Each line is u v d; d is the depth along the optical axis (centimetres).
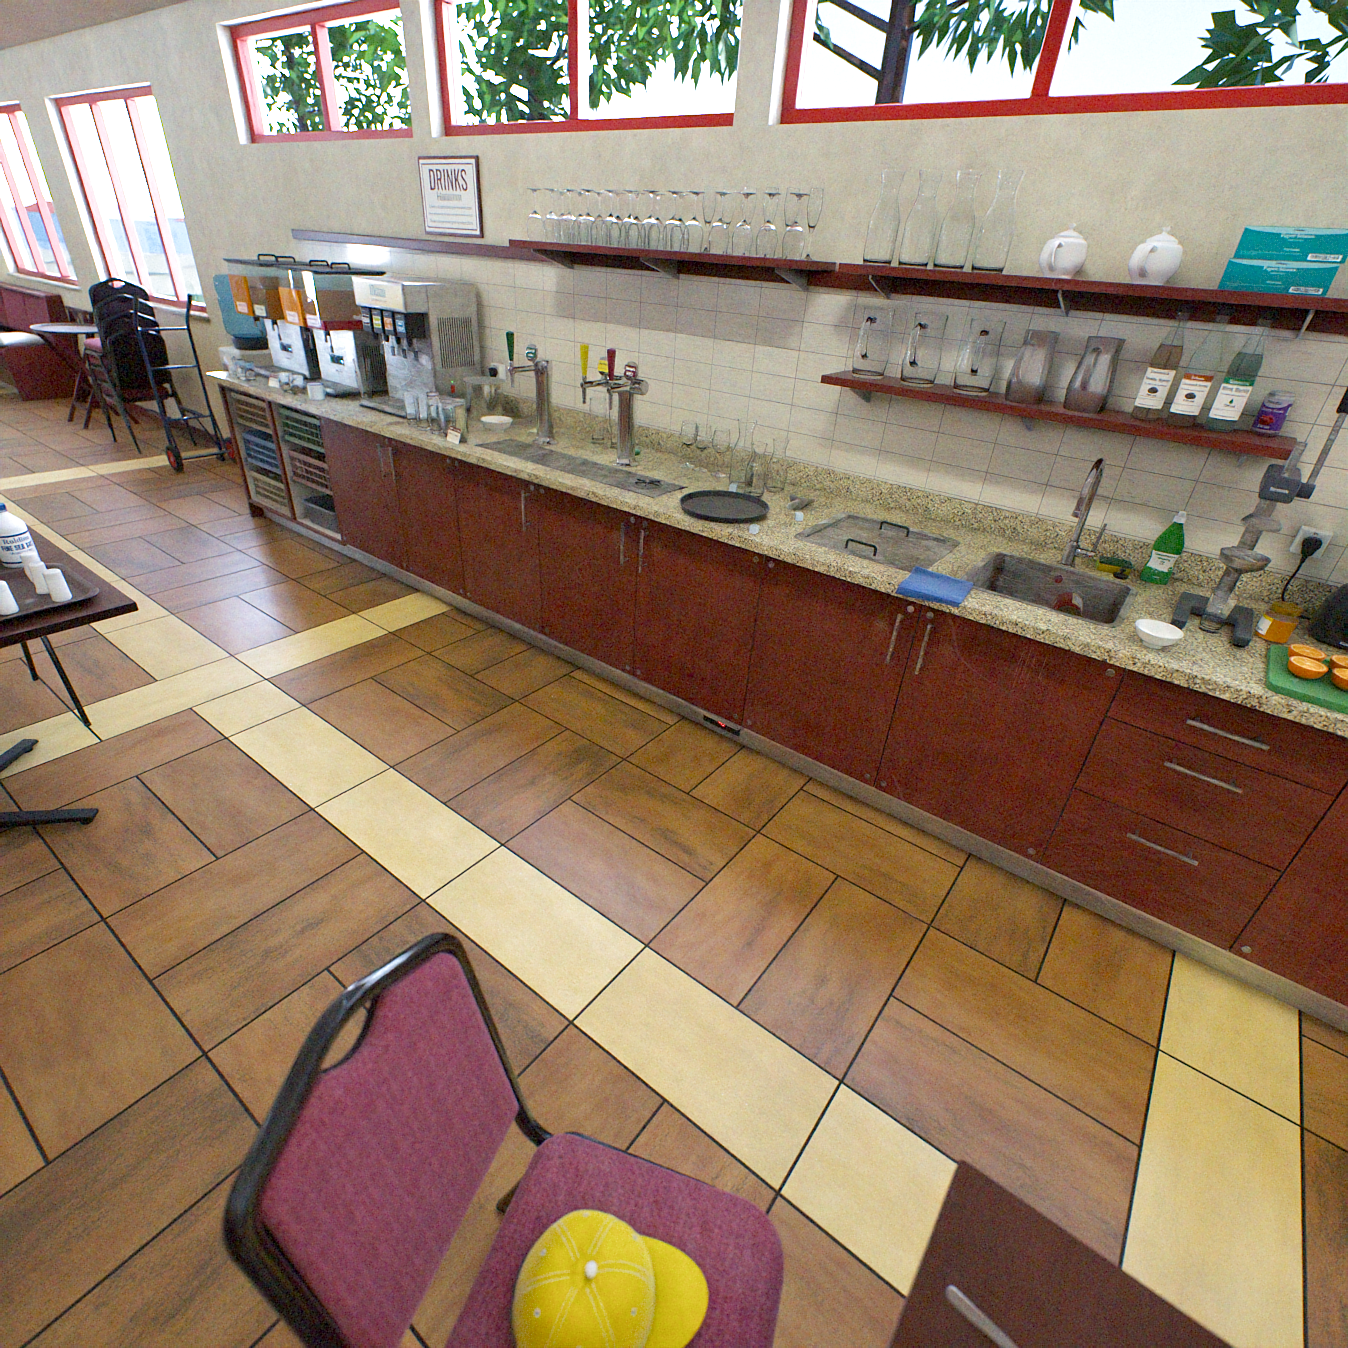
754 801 258.7
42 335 624.7
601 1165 110.9
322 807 242.4
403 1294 87.7
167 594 371.3
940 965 202.7
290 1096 74.4
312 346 395.3
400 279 345.2
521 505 304.5
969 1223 82.9
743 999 189.8
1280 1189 157.4
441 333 350.3
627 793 258.2
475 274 360.1
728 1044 178.6
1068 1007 193.5
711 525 243.9
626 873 225.2
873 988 194.9
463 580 352.2
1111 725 192.2
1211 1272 143.4
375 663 324.9
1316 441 195.2
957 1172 87.5
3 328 843.3
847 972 198.8
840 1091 170.1
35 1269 132.6
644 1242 101.3
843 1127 163.1
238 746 267.8
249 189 450.6
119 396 571.8
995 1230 82.4
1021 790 215.1
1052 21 201.5
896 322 248.7
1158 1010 194.4
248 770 256.4
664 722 298.8
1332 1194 157.2
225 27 413.7
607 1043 176.9
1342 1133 168.8
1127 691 186.5
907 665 222.3
